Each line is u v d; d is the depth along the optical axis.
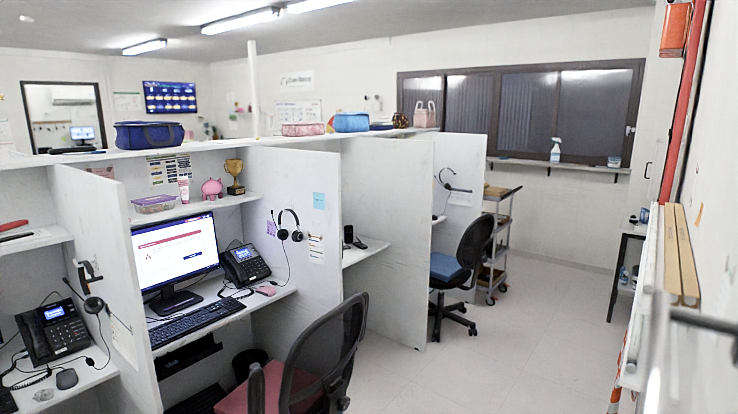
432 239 3.361
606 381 2.289
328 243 1.733
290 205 1.841
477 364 2.474
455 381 2.317
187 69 7.003
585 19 3.480
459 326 2.919
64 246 1.448
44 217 1.417
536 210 4.116
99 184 1.030
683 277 1.001
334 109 5.611
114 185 0.956
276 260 2.008
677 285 0.955
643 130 2.919
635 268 3.027
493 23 3.990
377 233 2.640
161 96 6.641
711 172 1.110
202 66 7.181
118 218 0.985
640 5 3.154
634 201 3.051
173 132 1.680
